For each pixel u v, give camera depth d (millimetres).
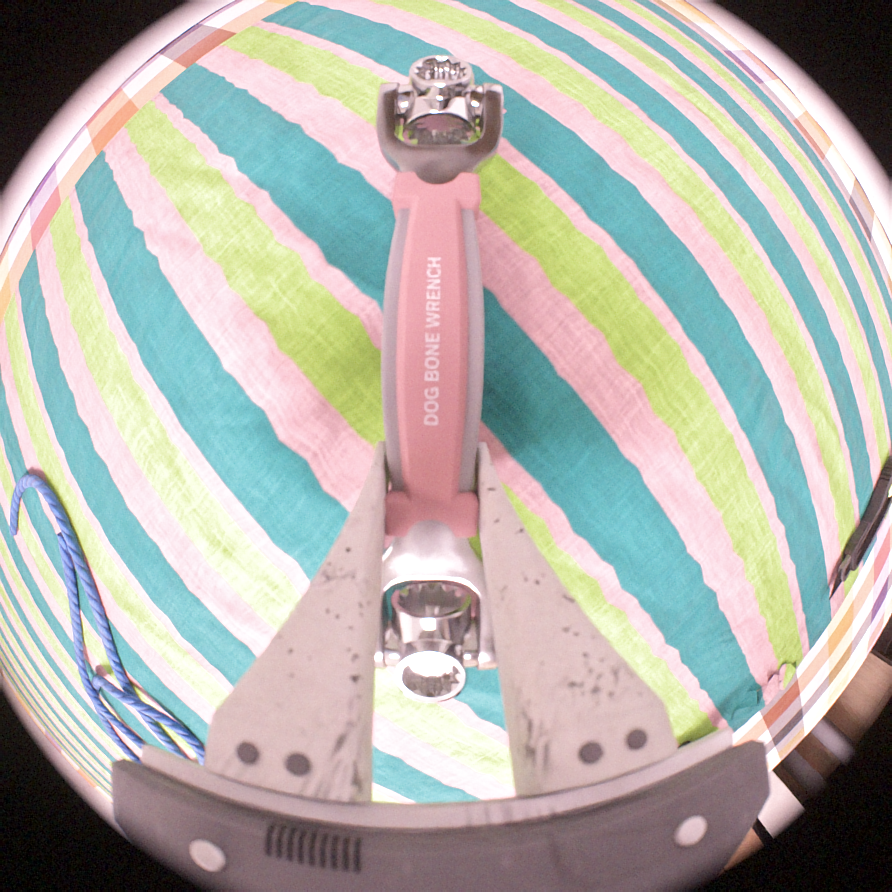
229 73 111
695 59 115
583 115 123
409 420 105
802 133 120
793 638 155
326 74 116
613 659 58
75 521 133
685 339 134
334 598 69
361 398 133
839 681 175
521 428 136
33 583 136
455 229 100
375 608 80
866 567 157
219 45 105
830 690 175
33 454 128
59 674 145
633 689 52
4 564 134
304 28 109
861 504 149
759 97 117
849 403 141
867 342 138
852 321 136
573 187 127
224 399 131
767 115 119
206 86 111
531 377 134
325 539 137
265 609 140
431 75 88
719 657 151
